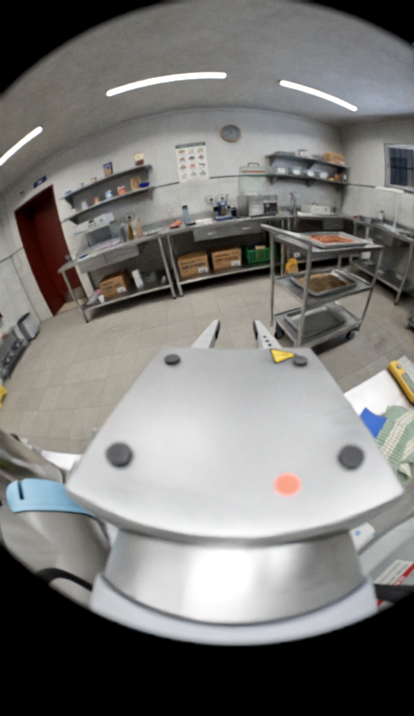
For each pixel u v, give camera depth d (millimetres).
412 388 217
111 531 88
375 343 1444
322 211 2376
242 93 1159
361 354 1373
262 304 2115
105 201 1712
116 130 1311
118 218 2110
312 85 818
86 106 573
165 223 2371
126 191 1932
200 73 675
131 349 1674
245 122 1733
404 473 125
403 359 287
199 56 415
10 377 1220
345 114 1315
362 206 2416
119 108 910
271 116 1708
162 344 1707
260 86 988
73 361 1552
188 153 1875
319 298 1108
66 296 2792
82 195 1696
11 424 747
